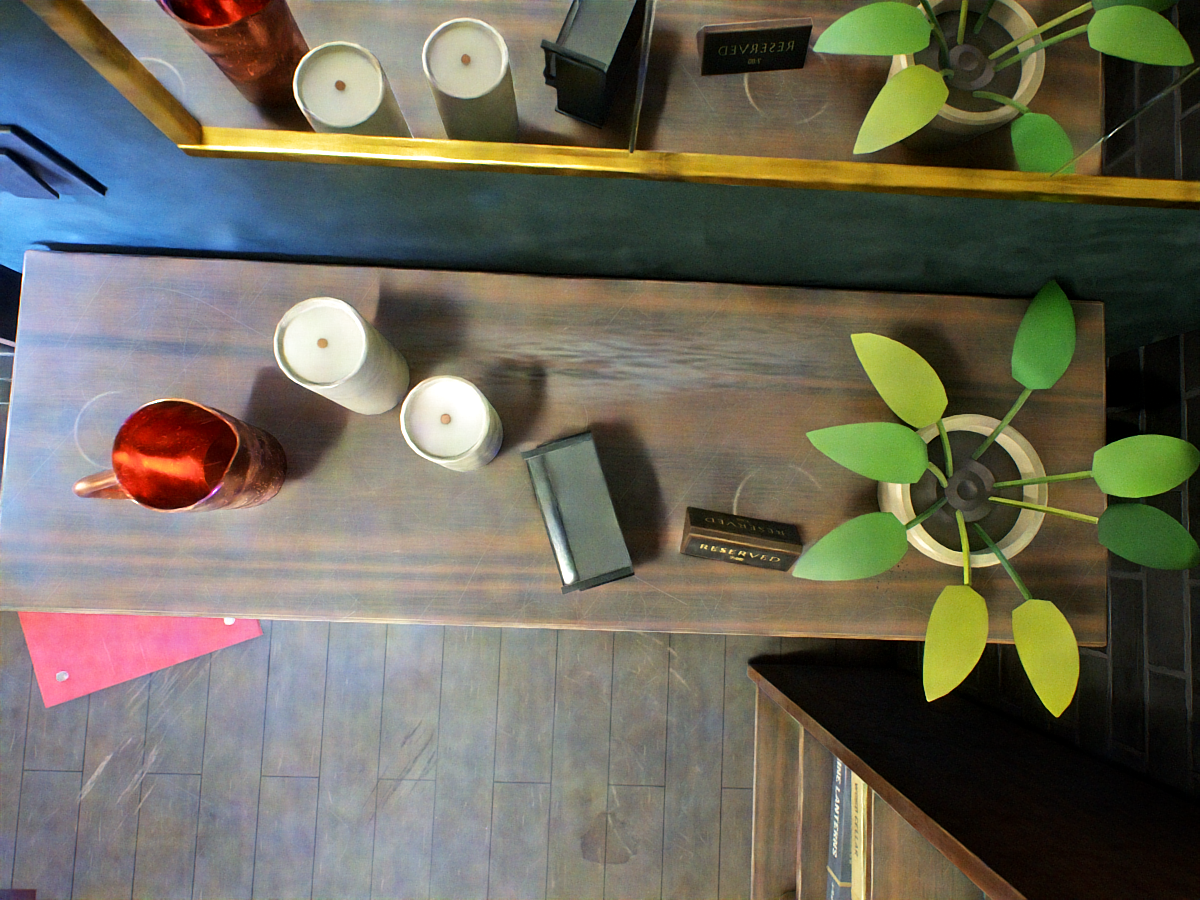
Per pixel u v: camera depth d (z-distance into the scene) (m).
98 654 1.798
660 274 0.866
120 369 0.823
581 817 1.822
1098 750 1.154
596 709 1.842
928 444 0.761
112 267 0.831
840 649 1.873
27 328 0.823
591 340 0.843
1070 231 0.703
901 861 1.058
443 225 0.746
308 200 0.699
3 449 1.838
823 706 1.429
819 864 1.385
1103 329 0.866
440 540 0.821
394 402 0.817
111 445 0.817
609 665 1.851
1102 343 0.864
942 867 1.060
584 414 0.837
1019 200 0.643
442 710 1.829
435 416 0.718
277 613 0.810
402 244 0.803
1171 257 0.756
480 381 0.836
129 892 1.774
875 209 0.672
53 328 0.824
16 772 1.785
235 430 0.675
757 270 0.841
